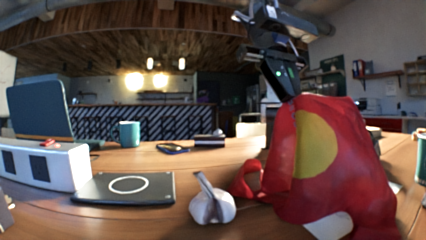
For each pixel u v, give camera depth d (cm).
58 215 13.2
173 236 14.9
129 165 37.5
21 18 128.3
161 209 20.2
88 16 245.9
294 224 16.0
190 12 304.0
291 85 24.0
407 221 8.0
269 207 20.5
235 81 707.5
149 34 310.1
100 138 403.2
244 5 238.1
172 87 723.2
